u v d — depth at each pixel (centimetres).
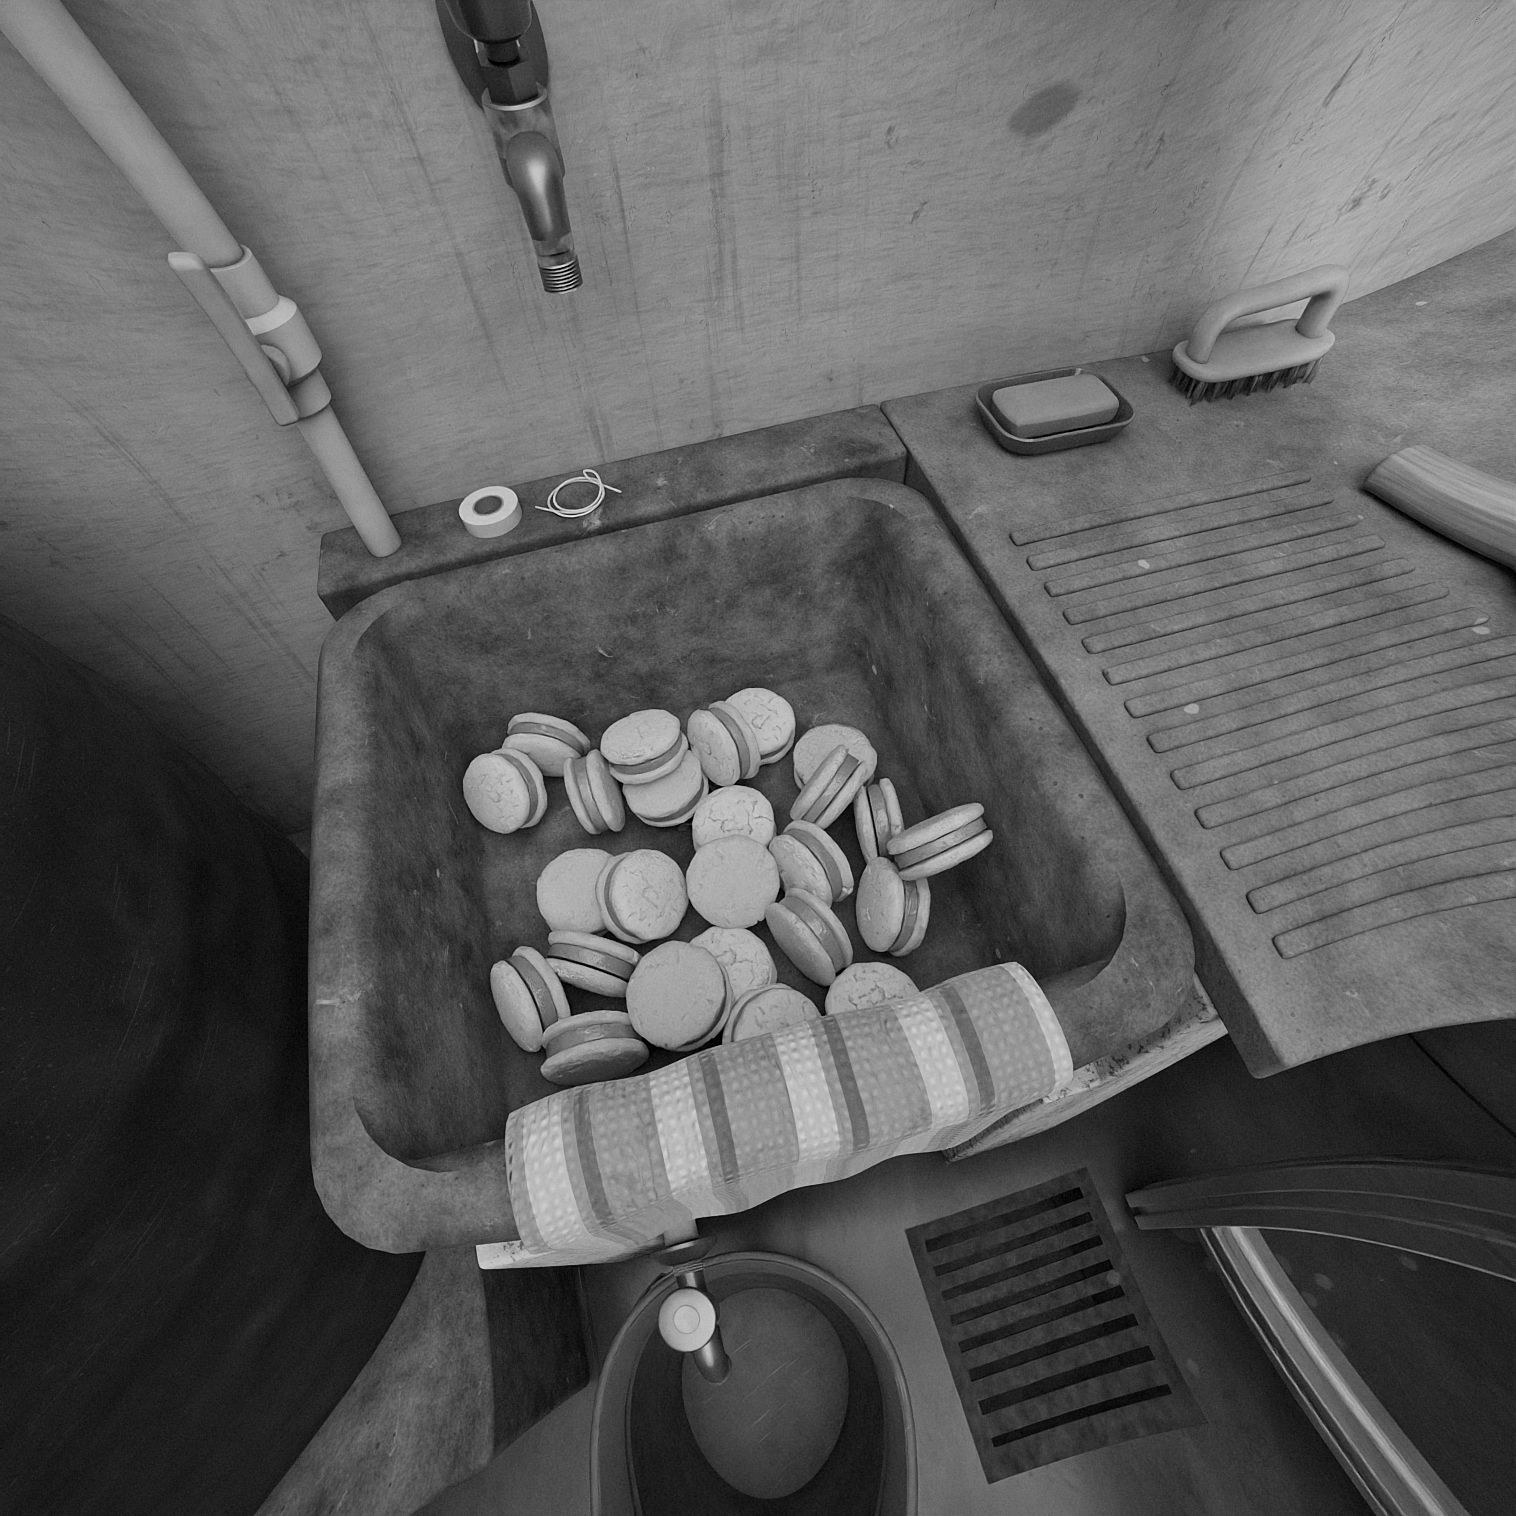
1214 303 62.1
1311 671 50.3
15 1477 41.0
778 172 51.5
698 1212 47.6
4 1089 34.0
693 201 51.8
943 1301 94.1
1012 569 56.9
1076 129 54.3
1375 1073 104.1
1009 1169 101.7
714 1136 36.8
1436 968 39.6
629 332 58.6
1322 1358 73.4
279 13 42.2
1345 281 61.6
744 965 59.2
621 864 61.0
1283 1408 88.2
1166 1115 103.5
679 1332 51.2
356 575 61.4
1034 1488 85.1
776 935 60.8
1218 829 44.8
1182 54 53.9
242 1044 47.3
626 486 64.9
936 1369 90.2
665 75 45.9
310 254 48.4
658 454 66.9
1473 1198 49.6
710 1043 59.8
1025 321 65.9
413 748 60.8
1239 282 67.9
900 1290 95.1
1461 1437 88.8
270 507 61.8
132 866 41.3
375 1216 37.0
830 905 60.6
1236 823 44.9
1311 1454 87.1
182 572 64.1
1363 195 66.1
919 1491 85.2
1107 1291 103.7
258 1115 47.6
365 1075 41.2
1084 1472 85.6
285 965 54.0
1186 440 63.8
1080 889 45.9
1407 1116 101.5
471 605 60.4
